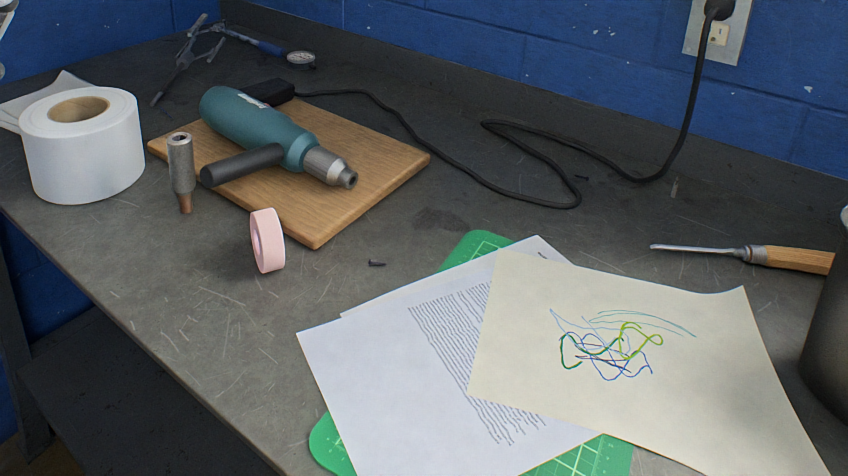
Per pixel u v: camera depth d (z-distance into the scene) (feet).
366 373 1.876
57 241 2.440
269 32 4.709
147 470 3.507
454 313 2.108
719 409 1.771
